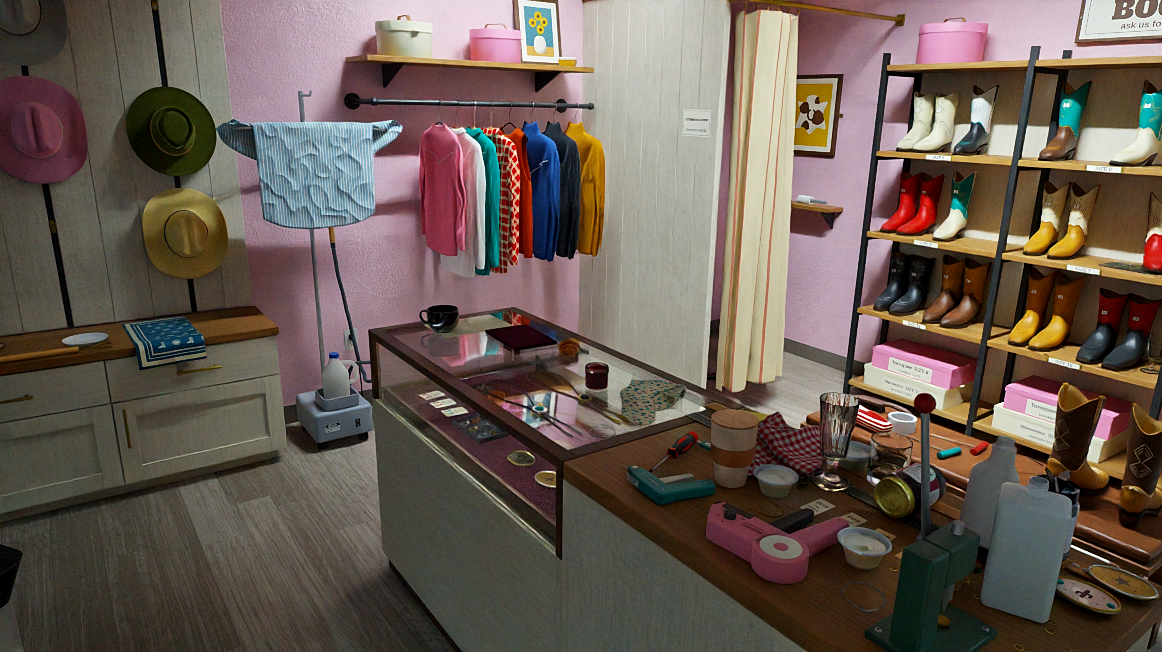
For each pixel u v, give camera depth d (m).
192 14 3.229
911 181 4.146
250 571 2.683
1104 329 3.474
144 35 3.147
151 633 2.362
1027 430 3.666
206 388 3.214
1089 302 3.653
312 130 3.310
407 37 3.524
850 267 4.729
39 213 3.081
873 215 4.544
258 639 2.346
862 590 1.173
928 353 4.202
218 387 3.241
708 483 1.453
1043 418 3.604
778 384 4.626
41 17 2.902
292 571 2.688
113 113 3.148
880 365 4.287
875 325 4.645
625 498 1.435
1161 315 3.421
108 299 3.295
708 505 1.416
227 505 3.116
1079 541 2.204
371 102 3.476
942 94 4.014
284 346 3.814
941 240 3.896
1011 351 3.650
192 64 3.272
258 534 2.913
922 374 4.086
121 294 3.320
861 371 4.771
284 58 3.500
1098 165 3.233
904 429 2.805
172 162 3.268
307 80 3.581
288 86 3.539
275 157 3.248
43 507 3.032
